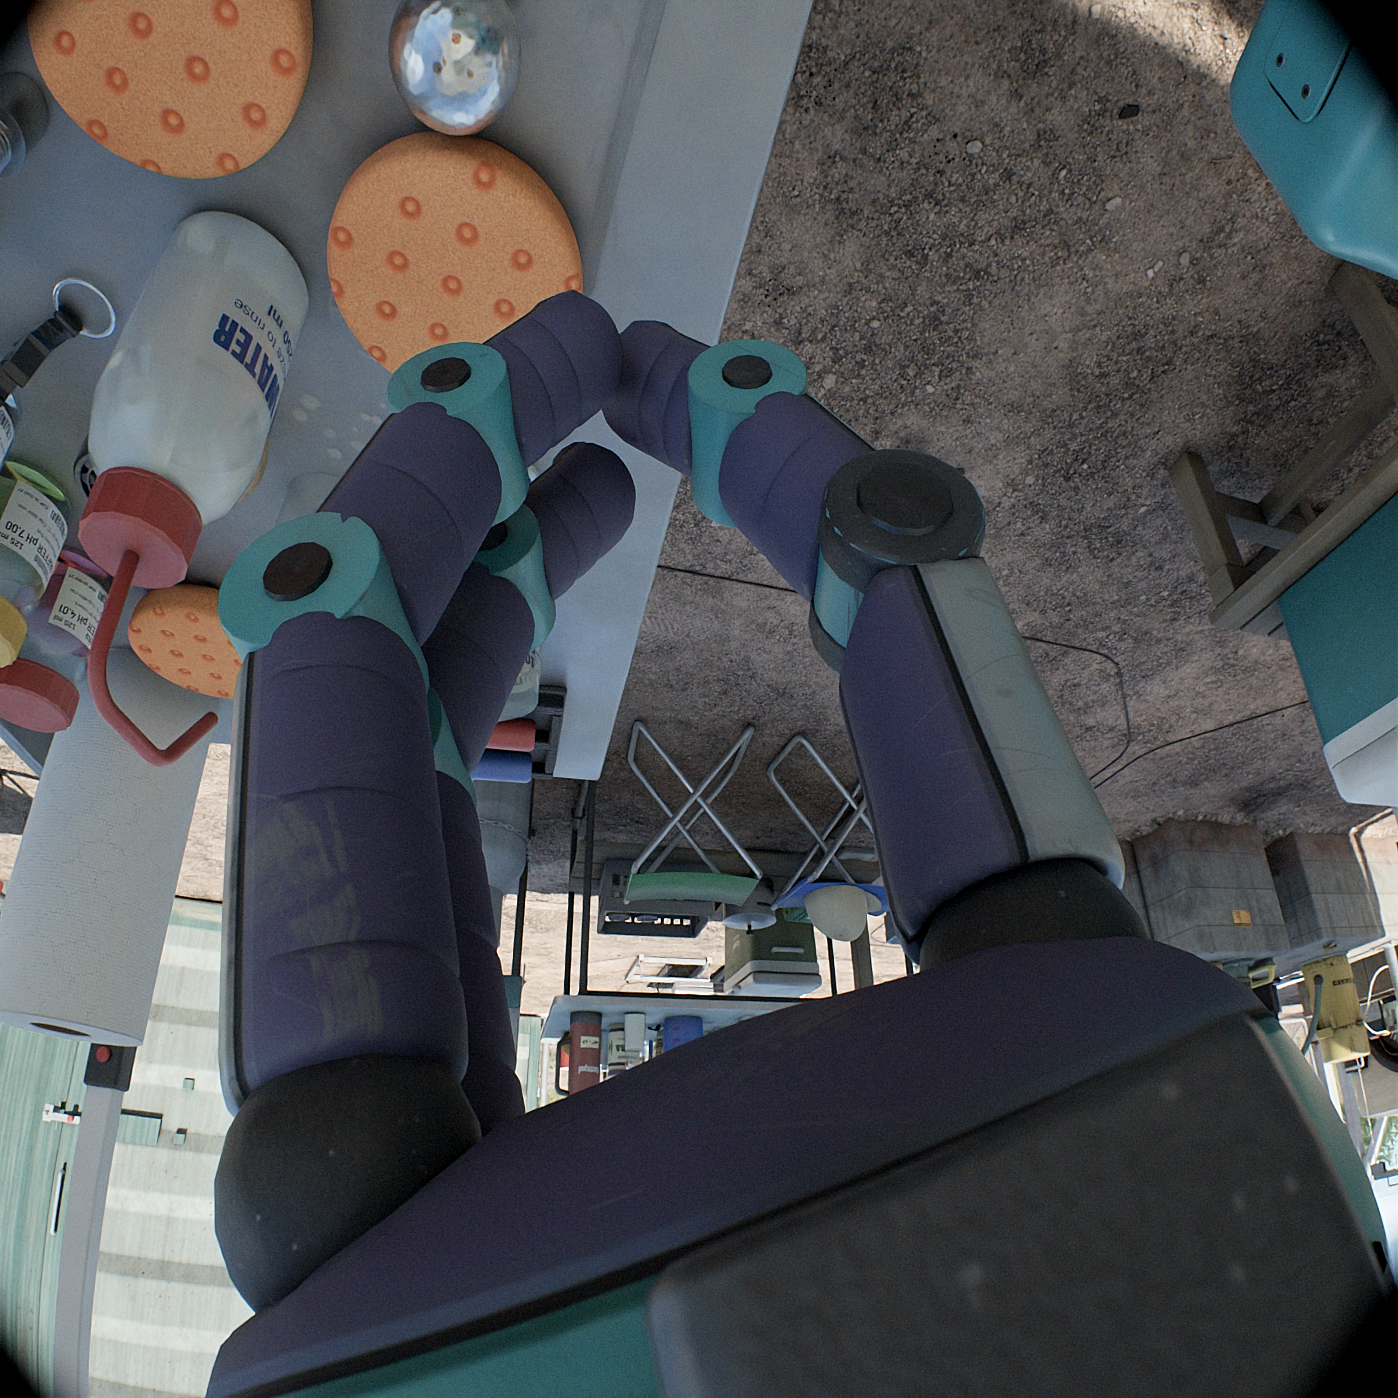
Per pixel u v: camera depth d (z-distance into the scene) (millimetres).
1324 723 1176
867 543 76
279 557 65
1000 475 1527
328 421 377
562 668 564
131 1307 2981
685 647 2013
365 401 368
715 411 92
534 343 87
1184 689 2215
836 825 3036
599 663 559
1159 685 2195
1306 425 1391
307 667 58
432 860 55
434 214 269
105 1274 2995
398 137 270
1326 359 1263
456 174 257
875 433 1441
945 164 1037
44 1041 3481
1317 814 3092
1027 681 66
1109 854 57
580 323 90
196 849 3228
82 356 335
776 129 272
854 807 2338
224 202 284
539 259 285
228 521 432
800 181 1063
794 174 1055
